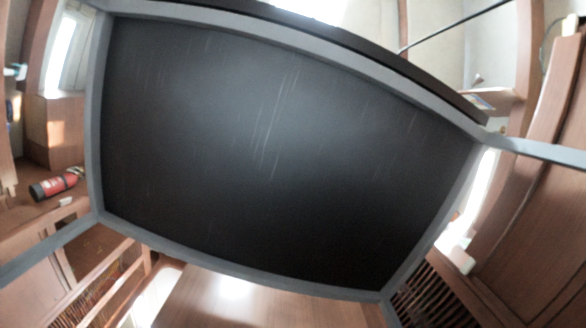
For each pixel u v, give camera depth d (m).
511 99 0.567
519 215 0.264
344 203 0.424
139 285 1.524
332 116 0.363
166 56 0.327
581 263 0.123
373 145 0.380
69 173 0.708
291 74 0.340
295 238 0.458
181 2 0.281
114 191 0.433
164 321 0.386
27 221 0.433
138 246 1.437
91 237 1.106
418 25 0.997
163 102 0.358
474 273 0.325
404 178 0.402
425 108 0.335
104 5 0.251
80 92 0.943
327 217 0.437
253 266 0.495
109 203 0.447
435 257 0.460
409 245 0.467
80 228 0.366
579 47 0.142
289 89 0.349
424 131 0.365
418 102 0.322
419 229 0.449
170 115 0.367
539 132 0.240
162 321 0.383
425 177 0.400
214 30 0.312
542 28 0.396
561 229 0.172
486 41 0.794
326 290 0.492
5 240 0.325
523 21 0.422
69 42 0.758
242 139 0.382
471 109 0.321
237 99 0.356
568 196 0.172
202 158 0.397
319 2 2.809
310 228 0.448
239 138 0.381
